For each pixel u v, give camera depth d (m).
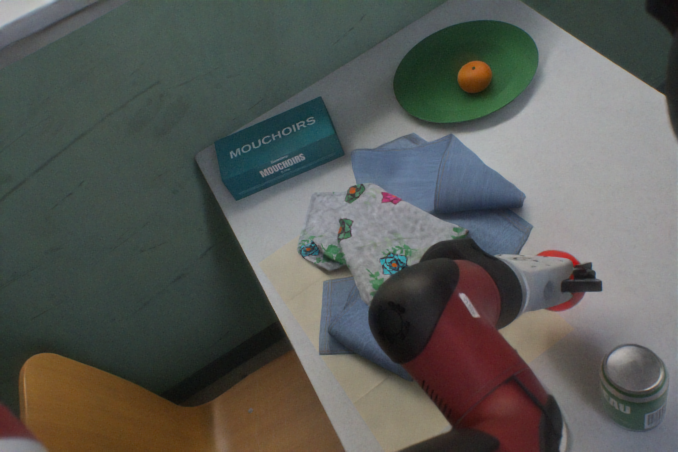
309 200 1.178
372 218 1.068
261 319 1.827
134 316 1.604
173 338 1.716
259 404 1.304
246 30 1.253
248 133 1.241
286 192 1.207
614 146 1.046
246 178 1.197
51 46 1.125
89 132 1.248
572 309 0.911
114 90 1.217
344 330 0.962
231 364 1.886
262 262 1.126
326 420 1.241
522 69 1.184
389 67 1.320
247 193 1.225
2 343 1.484
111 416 1.113
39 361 1.062
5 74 1.124
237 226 1.194
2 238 1.316
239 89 1.326
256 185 1.215
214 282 1.650
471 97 1.192
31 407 0.992
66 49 1.138
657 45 1.824
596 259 0.944
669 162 1.001
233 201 1.235
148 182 1.374
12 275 1.380
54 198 1.306
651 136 1.036
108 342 1.622
